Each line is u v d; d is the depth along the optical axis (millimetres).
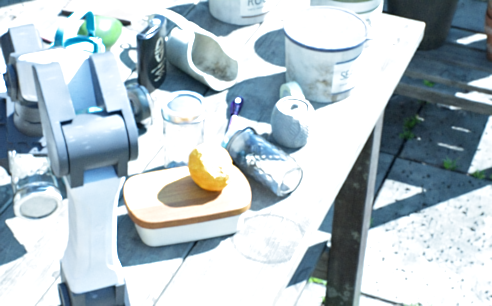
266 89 2024
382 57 2132
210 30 2192
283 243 1677
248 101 1989
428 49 3217
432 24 3152
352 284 2507
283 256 1653
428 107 3413
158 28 1950
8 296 1562
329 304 2568
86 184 1214
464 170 3157
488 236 2923
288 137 1857
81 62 1227
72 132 1176
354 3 2075
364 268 2801
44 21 2198
